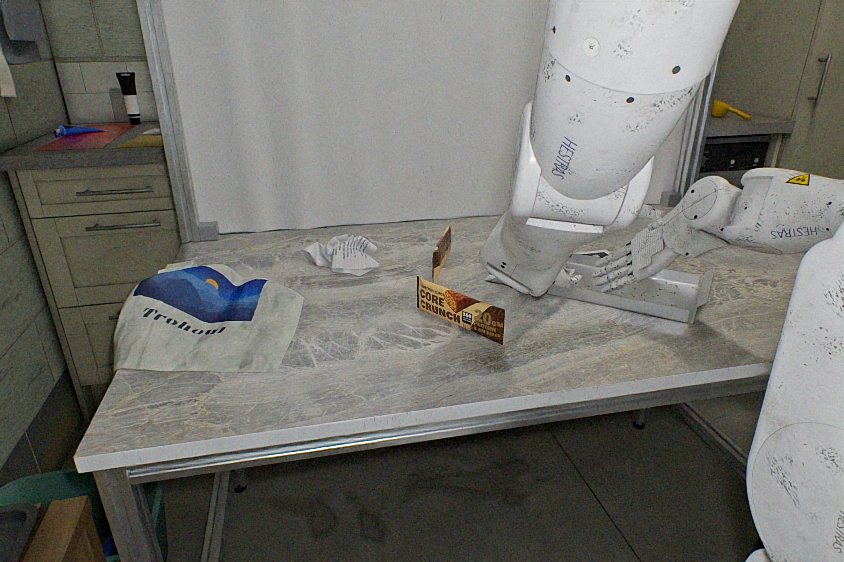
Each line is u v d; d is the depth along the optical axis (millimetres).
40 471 1570
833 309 335
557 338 878
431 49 1283
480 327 873
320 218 1388
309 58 1240
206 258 1202
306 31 1217
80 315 1739
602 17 266
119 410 713
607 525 1491
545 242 490
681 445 1780
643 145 326
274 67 1230
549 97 324
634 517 1515
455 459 1726
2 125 1547
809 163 2132
